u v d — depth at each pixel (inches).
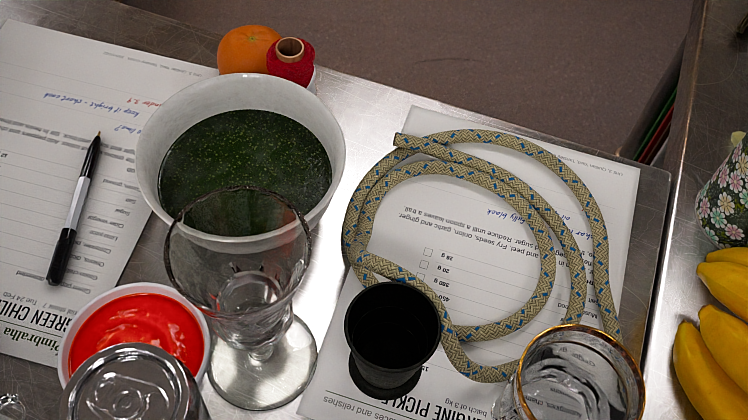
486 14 79.25
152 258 22.93
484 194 24.82
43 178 24.05
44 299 21.90
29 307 21.75
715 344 20.45
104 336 20.17
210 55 27.32
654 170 25.74
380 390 20.81
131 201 23.79
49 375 20.87
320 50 75.28
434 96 72.99
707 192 24.17
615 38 78.47
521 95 73.67
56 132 25.01
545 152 25.28
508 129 26.31
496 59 75.98
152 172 22.31
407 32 77.24
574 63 76.29
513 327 21.95
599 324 22.61
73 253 22.73
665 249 24.14
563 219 24.48
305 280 22.83
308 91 23.05
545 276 22.84
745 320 20.74
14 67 26.35
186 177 22.80
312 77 24.08
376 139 25.76
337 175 21.60
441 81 74.04
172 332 20.32
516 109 72.71
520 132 26.27
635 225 24.53
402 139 24.61
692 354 21.11
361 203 23.94
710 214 23.94
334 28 76.96
